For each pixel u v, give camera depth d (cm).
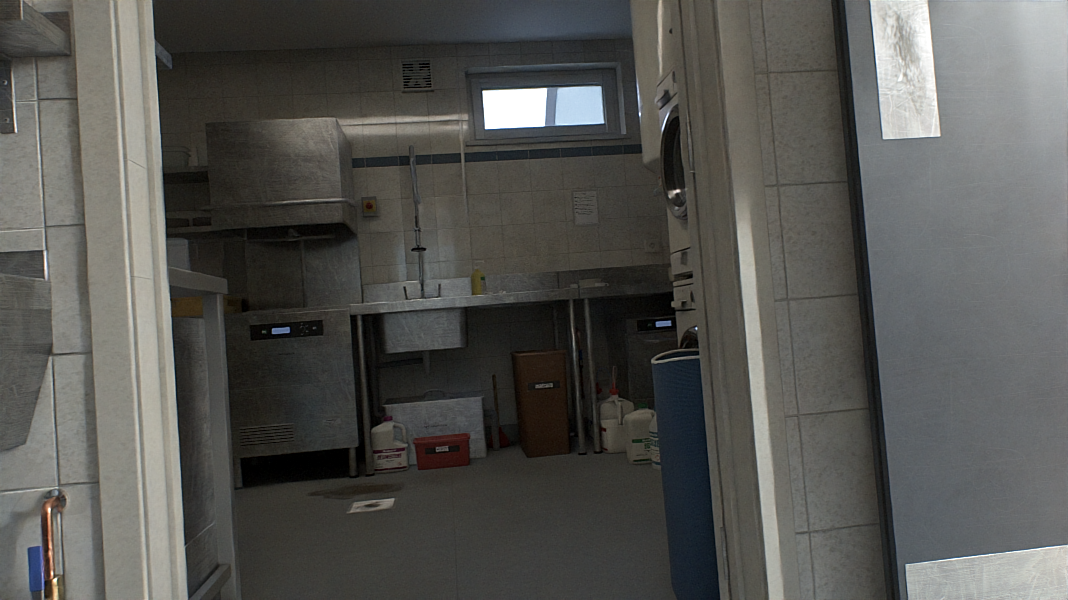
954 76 122.2
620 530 251.0
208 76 446.5
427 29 438.9
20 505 114.9
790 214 131.3
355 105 455.7
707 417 149.3
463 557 234.8
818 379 130.6
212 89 446.4
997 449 120.2
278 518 305.4
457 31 445.3
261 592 216.8
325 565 237.7
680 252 288.1
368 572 227.4
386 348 394.0
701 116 138.8
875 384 119.8
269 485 376.8
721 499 146.1
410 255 455.6
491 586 207.0
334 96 454.5
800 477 129.4
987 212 121.8
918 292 119.9
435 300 384.8
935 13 122.3
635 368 407.5
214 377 184.5
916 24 121.7
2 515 114.6
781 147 131.6
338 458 443.4
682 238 296.2
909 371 119.1
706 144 138.6
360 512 304.7
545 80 480.1
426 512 296.2
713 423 146.7
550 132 479.0
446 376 454.8
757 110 130.7
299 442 373.9
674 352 198.6
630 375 407.6
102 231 117.3
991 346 120.9
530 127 479.3
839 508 129.9
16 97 117.4
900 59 121.1
